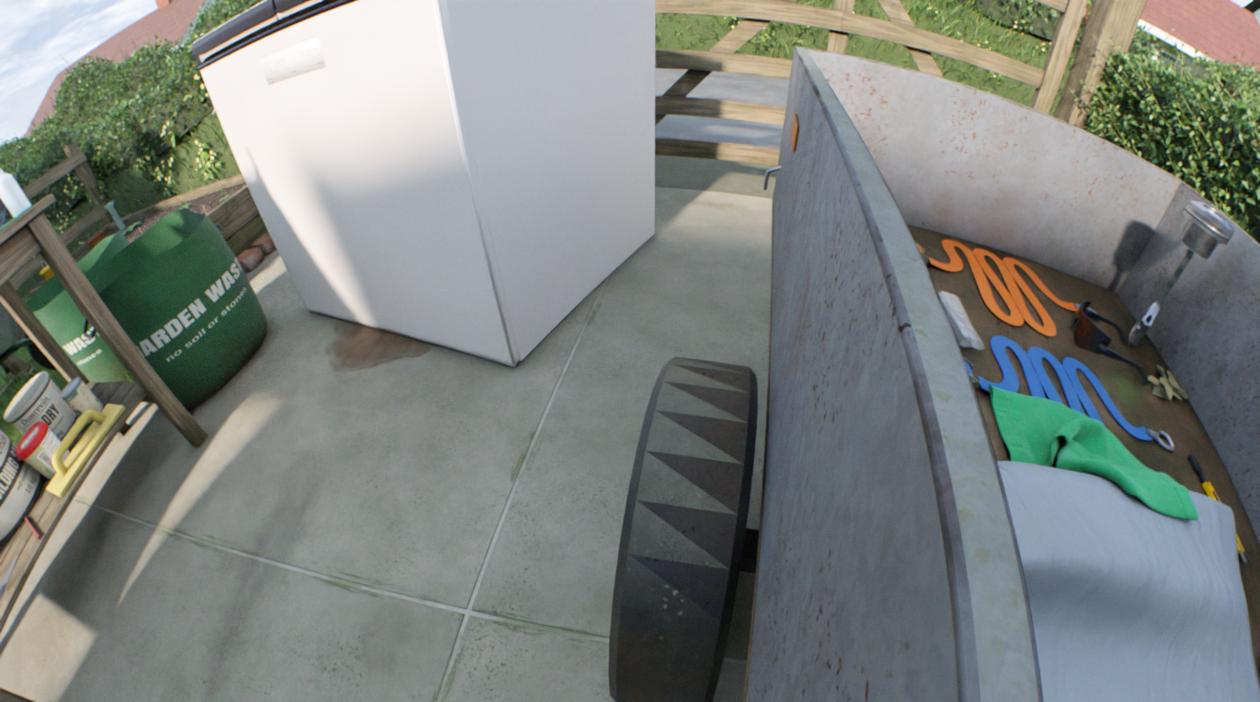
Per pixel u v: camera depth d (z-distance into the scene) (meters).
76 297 0.589
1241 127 0.510
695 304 1.303
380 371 1.168
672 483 0.444
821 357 0.267
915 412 0.125
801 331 0.352
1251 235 0.592
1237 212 0.627
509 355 1.119
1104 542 0.346
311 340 1.266
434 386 1.129
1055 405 0.548
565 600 0.840
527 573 0.867
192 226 1.030
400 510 0.936
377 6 0.491
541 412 1.076
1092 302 0.745
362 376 1.161
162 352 0.945
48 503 0.673
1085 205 0.667
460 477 0.980
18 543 0.612
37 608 0.754
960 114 0.621
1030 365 0.600
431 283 1.019
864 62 0.596
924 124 0.658
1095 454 0.495
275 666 0.750
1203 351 0.557
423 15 0.498
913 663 0.105
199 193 1.707
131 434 1.089
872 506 0.154
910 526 0.121
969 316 0.662
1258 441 0.448
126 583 0.818
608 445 1.024
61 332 0.919
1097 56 0.899
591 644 0.800
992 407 0.547
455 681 0.759
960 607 0.090
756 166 1.972
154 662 0.727
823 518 0.220
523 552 0.889
